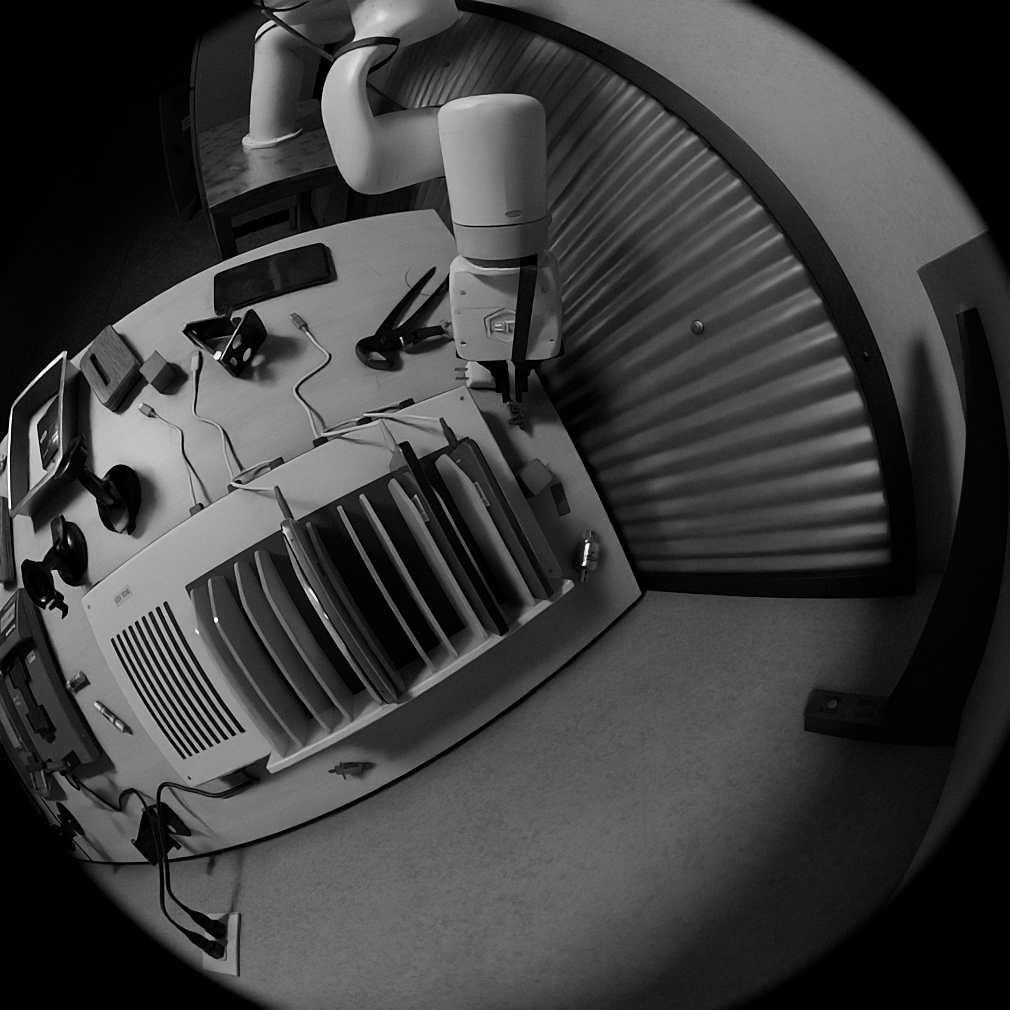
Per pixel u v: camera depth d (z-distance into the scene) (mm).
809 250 144
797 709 177
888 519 183
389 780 305
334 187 788
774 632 274
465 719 354
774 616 294
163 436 253
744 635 301
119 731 161
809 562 278
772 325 218
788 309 198
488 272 229
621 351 382
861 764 90
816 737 141
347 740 297
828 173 90
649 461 430
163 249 808
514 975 63
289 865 187
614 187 256
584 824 192
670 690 297
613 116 189
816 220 134
